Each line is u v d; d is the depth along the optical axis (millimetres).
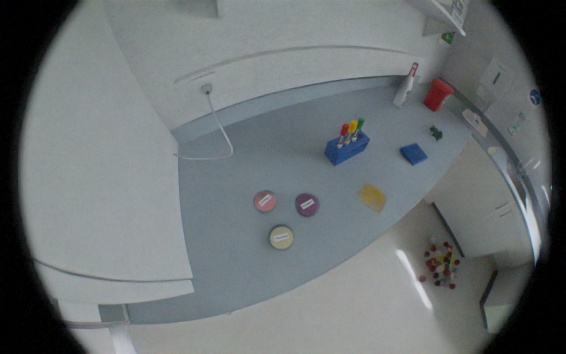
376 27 470
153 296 156
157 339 607
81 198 98
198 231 381
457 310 566
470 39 453
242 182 463
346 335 731
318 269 326
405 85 582
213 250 354
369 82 740
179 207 399
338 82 667
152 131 362
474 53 500
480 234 639
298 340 742
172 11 217
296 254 349
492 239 505
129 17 156
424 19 434
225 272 324
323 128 583
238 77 442
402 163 484
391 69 731
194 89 391
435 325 575
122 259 136
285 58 451
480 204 649
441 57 760
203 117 531
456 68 775
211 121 561
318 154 513
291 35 428
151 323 214
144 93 353
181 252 309
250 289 303
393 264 1000
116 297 90
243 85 473
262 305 907
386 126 594
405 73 803
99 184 140
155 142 369
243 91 543
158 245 240
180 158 528
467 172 756
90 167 126
